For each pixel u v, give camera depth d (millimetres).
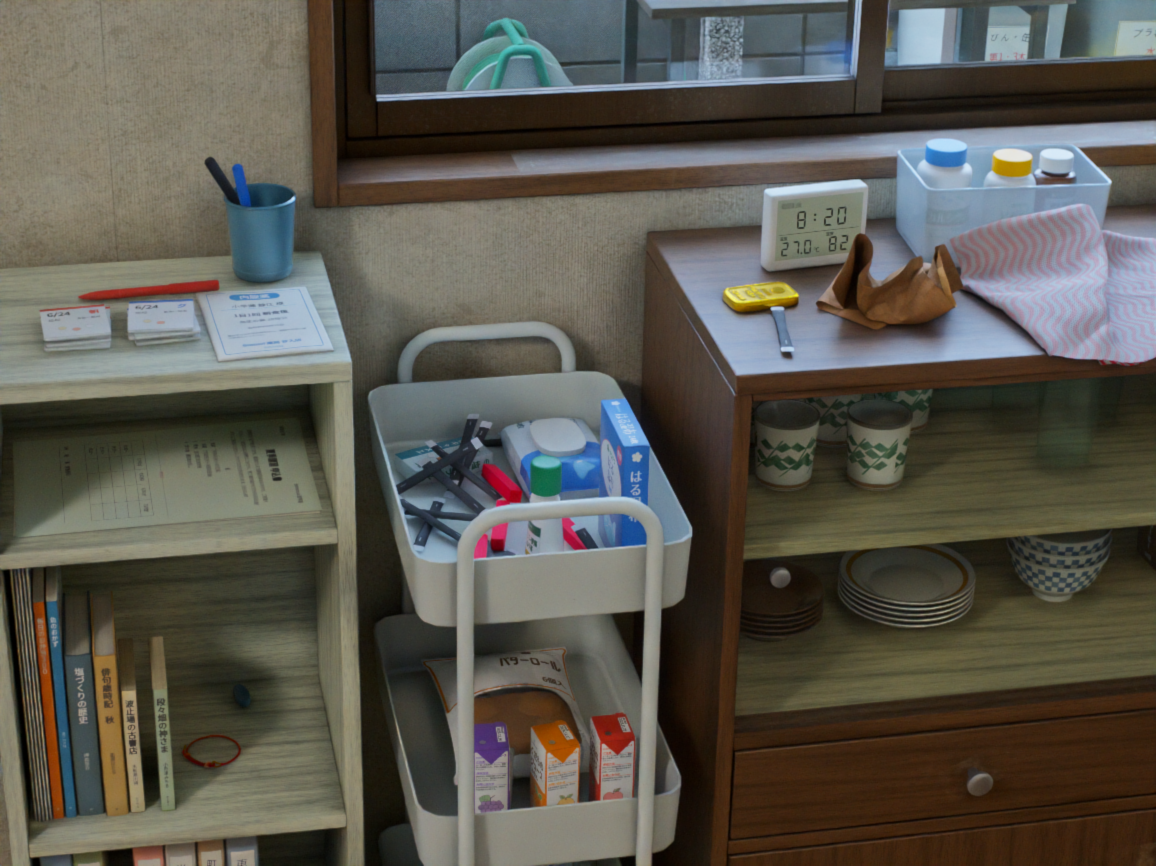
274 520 2349
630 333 2640
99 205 2456
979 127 2696
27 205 2441
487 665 2627
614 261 2599
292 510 2365
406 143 2569
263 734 2612
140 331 2275
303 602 2685
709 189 2584
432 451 2540
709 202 2591
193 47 2404
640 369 2662
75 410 2530
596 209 2568
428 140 2572
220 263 2471
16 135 2407
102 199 2454
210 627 2675
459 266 2565
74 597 2497
